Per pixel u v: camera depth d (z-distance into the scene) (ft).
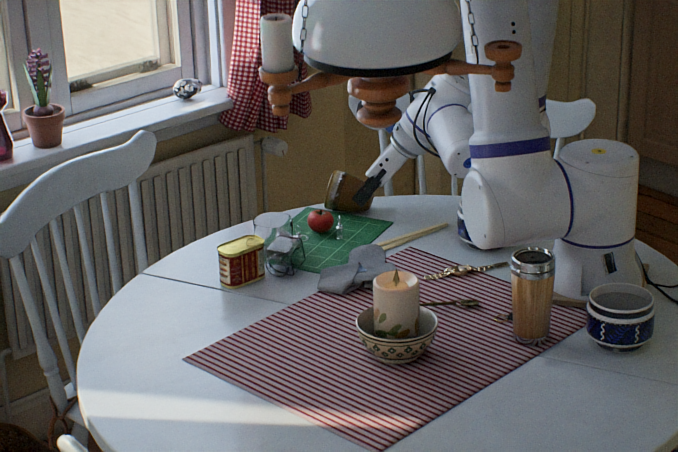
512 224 9.554
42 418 13.154
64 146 12.224
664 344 9.486
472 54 9.607
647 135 17.452
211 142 13.594
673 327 9.685
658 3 16.770
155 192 13.056
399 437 8.562
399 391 9.028
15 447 12.896
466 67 8.600
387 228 11.180
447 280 10.358
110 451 8.577
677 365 9.243
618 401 8.876
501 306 9.992
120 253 13.018
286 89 8.305
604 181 9.640
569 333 9.630
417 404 8.883
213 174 13.460
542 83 10.476
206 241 11.046
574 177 9.670
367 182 11.197
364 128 14.856
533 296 9.327
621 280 9.909
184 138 13.372
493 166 9.568
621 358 9.337
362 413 8.807
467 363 9.312
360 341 9.604
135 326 9.870
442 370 9.242
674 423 8.644
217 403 8.961
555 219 9.633
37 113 12.127
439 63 8.521
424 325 9.518
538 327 9.436
